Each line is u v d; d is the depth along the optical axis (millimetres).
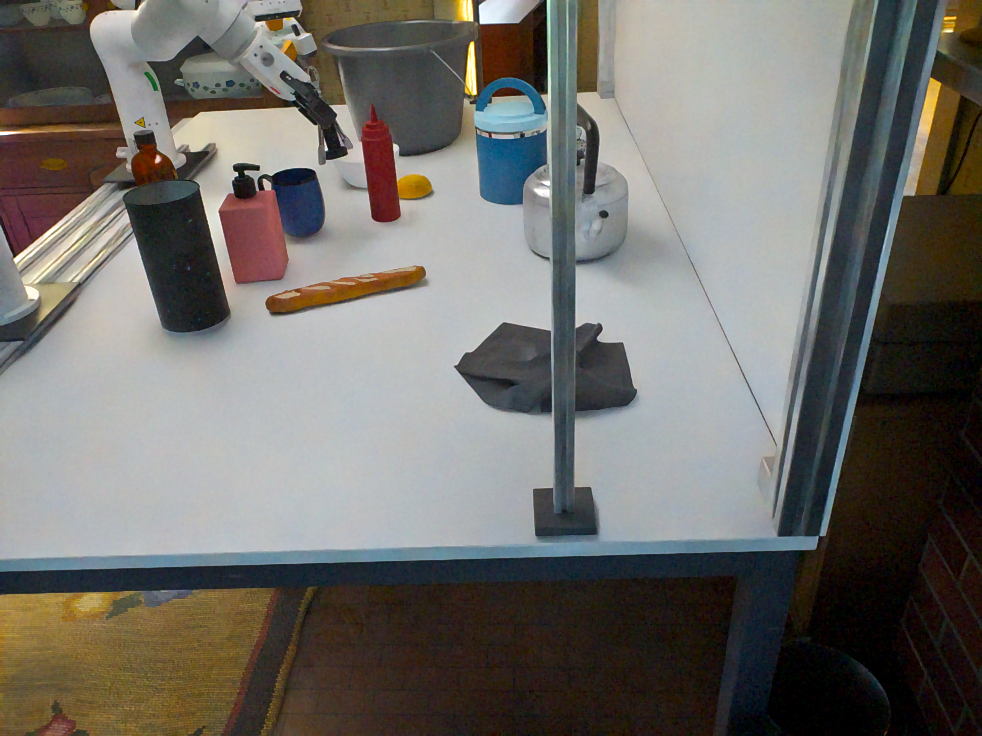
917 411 1249
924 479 1328
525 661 1725
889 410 1251
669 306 1178
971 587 1190
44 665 1774
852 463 1318
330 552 797
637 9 1743
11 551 819
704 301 1186
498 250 1378
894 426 1276
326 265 1364
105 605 1911
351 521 829
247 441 955
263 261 1304
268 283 1317
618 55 2072
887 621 1507
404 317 1194
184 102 2638
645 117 1691
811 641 1546
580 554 793
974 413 1172
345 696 1676
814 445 729
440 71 1740
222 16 1211
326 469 903
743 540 780
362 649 1774
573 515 801
